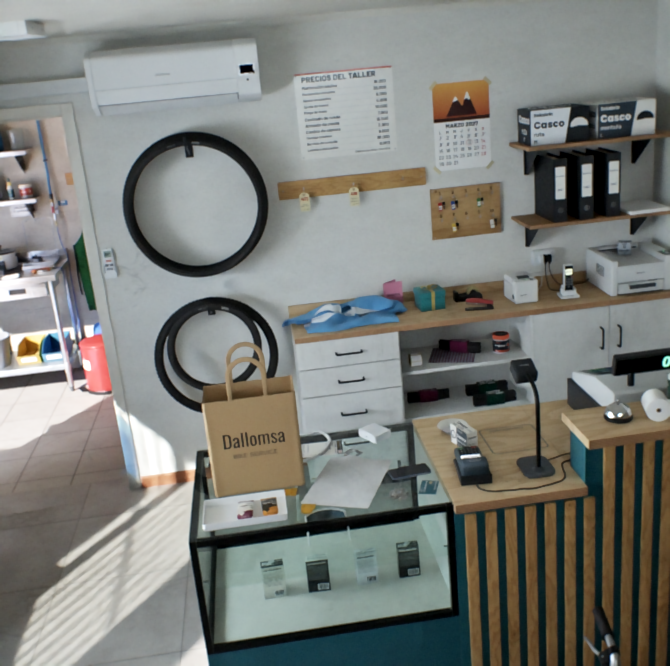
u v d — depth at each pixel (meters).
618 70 4.438
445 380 4.816
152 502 4.622
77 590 3.892
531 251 4.668
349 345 4.264
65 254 6.567
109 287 4.443
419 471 2.722
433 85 4.341
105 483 4.886
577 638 2.745
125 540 4.272
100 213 4.324
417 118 4.382
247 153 4.327
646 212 4.369
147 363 4.592
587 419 2.579
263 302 4.571
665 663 2.806
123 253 4.399
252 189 4.384
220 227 4.422
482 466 2.608
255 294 4.553
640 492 2.609
